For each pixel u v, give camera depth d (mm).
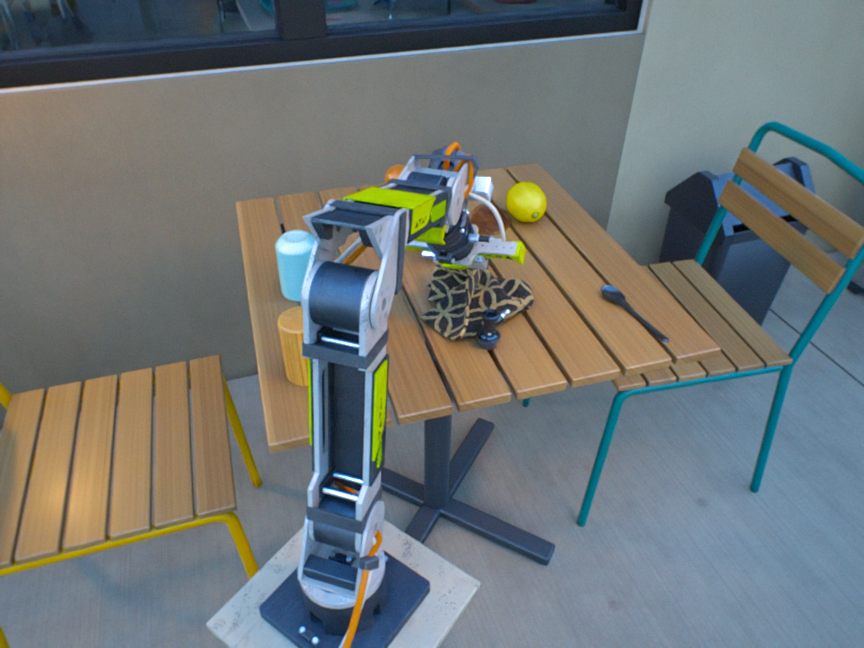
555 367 950
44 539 1031
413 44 1589
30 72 1366
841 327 2191
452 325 1009
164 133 1487
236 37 1486
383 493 1651
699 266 1658
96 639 1358
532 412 1875
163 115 1463
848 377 1999
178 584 1455
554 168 1894
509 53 1640
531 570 1487
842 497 1650
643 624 1390
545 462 1732
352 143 1648
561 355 971
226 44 1465
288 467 1714
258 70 1478
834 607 1422
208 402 1270
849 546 1540
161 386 1304
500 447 1772
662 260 2058
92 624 1383
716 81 1896
